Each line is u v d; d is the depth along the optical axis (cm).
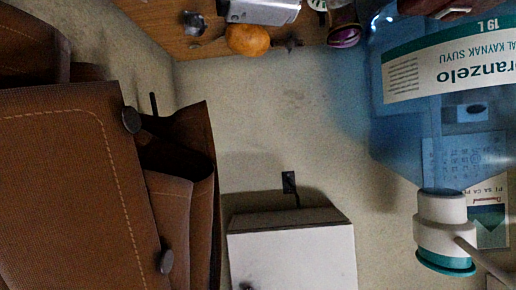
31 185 11.2
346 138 59.7
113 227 12.5
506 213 58.8
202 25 39.0
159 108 50.5
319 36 52.0
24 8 22.5
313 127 59.9
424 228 43.0
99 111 12.3
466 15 27.9
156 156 24.2
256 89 59.9
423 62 33.7
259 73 59.6
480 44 29.9
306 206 61.4
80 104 11.9
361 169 60.1
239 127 60.7
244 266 49.6
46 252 11.6
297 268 49.1
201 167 25.7
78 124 11.8
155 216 14.7
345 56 58.4
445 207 40.7
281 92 59.7
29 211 11.3
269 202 61.7
